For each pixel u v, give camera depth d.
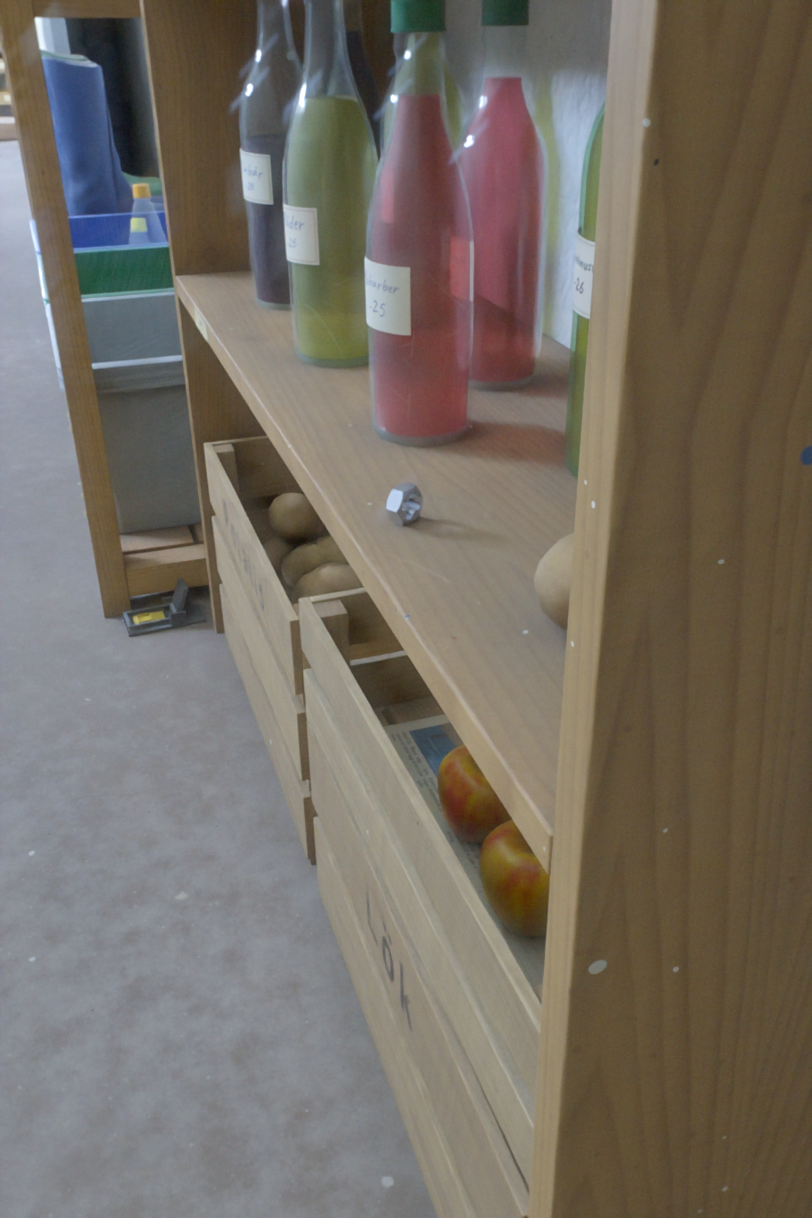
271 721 1.071
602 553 0.301
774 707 0.348
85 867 1.000
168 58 1.056
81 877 0.989
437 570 0.549
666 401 0.281
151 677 1.281
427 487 0.643
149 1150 0.754
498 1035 0.541
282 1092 0.792
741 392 0.287
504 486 0.643
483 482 0.649
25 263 3.333
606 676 0.319
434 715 0.860
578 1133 0.424
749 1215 0.499
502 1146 0.546
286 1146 0.755
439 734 0.837
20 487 1.791
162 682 1.271
